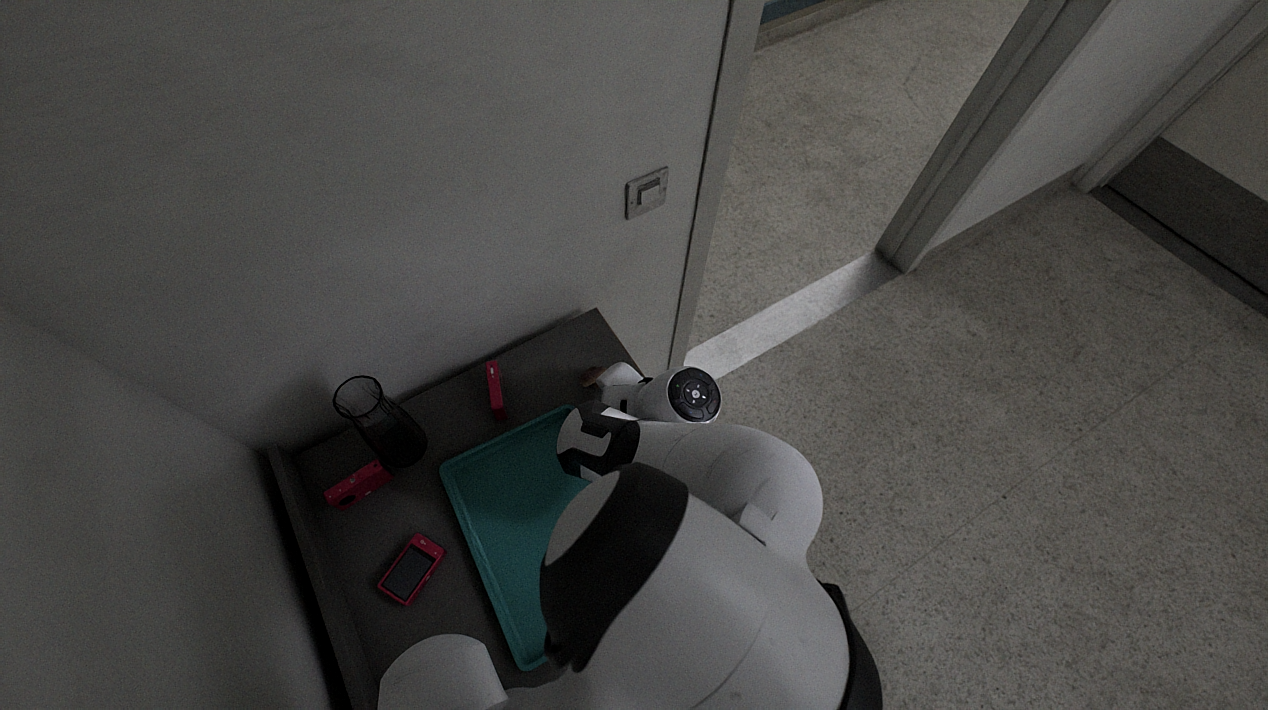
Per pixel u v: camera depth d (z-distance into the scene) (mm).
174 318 675
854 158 2641
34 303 582
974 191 1988
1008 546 1816
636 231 1055
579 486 951
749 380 2070
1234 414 2069
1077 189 2587
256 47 511
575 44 682
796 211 2472
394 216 732
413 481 948
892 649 1663
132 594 532
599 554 288
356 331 856
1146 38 1733
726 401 2027
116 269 596
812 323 2195
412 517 920
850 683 309
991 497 1891
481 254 876
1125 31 1601
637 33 718
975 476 1924
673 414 677
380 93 600
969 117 1792
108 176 529
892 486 1898
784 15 2882
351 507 924
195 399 789
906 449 1962
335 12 523
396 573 859
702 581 293
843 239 2405
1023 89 1625
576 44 683
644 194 959
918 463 1939
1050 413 2046
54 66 455
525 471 960
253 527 807
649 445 514
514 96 691
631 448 522
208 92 518
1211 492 1927
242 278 681
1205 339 2219
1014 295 2293
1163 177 2418
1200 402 2088
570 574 294
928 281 2313
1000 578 1769
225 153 564
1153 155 2412
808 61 2977
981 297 2283
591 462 577
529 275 982
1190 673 1668
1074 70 1619
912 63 2995
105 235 566
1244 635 1723
